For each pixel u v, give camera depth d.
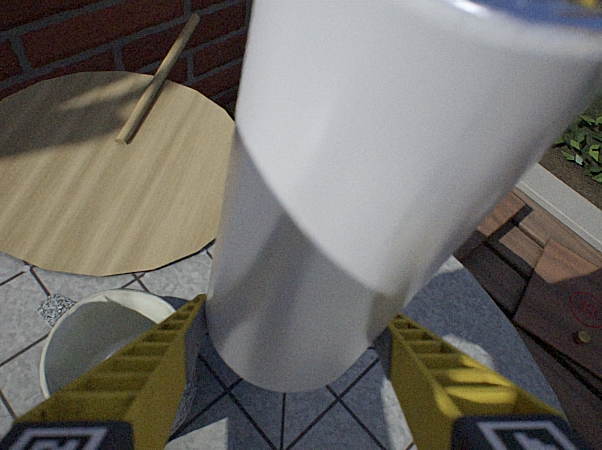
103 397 0.108
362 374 0.377
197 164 0.463
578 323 0.761
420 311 0.416
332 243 0.098
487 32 0.059
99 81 0.505
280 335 0.137
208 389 0.354
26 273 0.382
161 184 0.443
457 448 0.098
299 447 0.341
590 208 1.386
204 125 0.492
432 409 0.114
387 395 0.371
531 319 0.752
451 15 0.058
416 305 0.419
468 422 0.099
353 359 0.162
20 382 0.337
